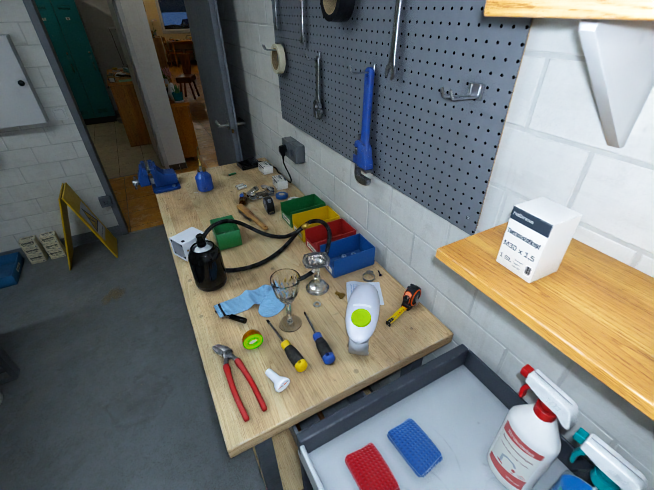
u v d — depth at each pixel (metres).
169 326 2.195
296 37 1.309
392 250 1.183
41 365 1.964
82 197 2.782
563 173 0.612
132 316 2.268
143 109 4.240
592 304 0.490
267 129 1.992
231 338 0.976
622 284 0.524
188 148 4.409
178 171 4.247
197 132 5.545
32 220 2.695
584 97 0.550
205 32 2.067
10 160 2.451
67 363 1.974
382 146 1.025
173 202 1.654
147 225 3.207
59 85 2.371
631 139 0.512
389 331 0.991
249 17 1.741
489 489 0.685
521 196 0.698
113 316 2.270
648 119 0.489
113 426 1.675
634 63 0.425
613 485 0.498
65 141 2.549
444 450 0.745
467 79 0.705
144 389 1.836
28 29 2.176
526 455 0.608
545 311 0.480
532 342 0.775
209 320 1.032
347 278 1.185
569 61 0.555
